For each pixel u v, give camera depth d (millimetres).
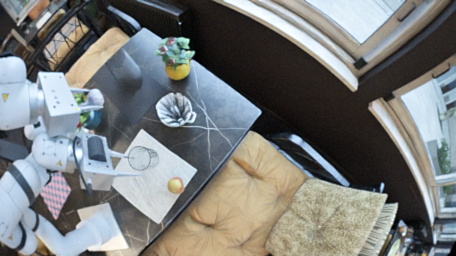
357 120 734
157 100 603
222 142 582
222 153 572
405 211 822
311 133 1214
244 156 833
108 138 546
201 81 640
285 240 590
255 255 678
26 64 1197
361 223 374
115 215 467
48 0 940
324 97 808
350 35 497
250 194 786
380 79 449
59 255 158
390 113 552
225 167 847
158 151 553
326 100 814
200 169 551
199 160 559
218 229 735
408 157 507
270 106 1303
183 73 572
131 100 593
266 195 788
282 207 779
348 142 945
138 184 513
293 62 765
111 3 998
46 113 165
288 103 1103
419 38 185
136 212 483
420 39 181
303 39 603
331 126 961
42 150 162
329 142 1127
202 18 874
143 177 522
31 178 124
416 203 593
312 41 607
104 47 986
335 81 664
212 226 763
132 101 592
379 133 650
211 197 756
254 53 898
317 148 1330
